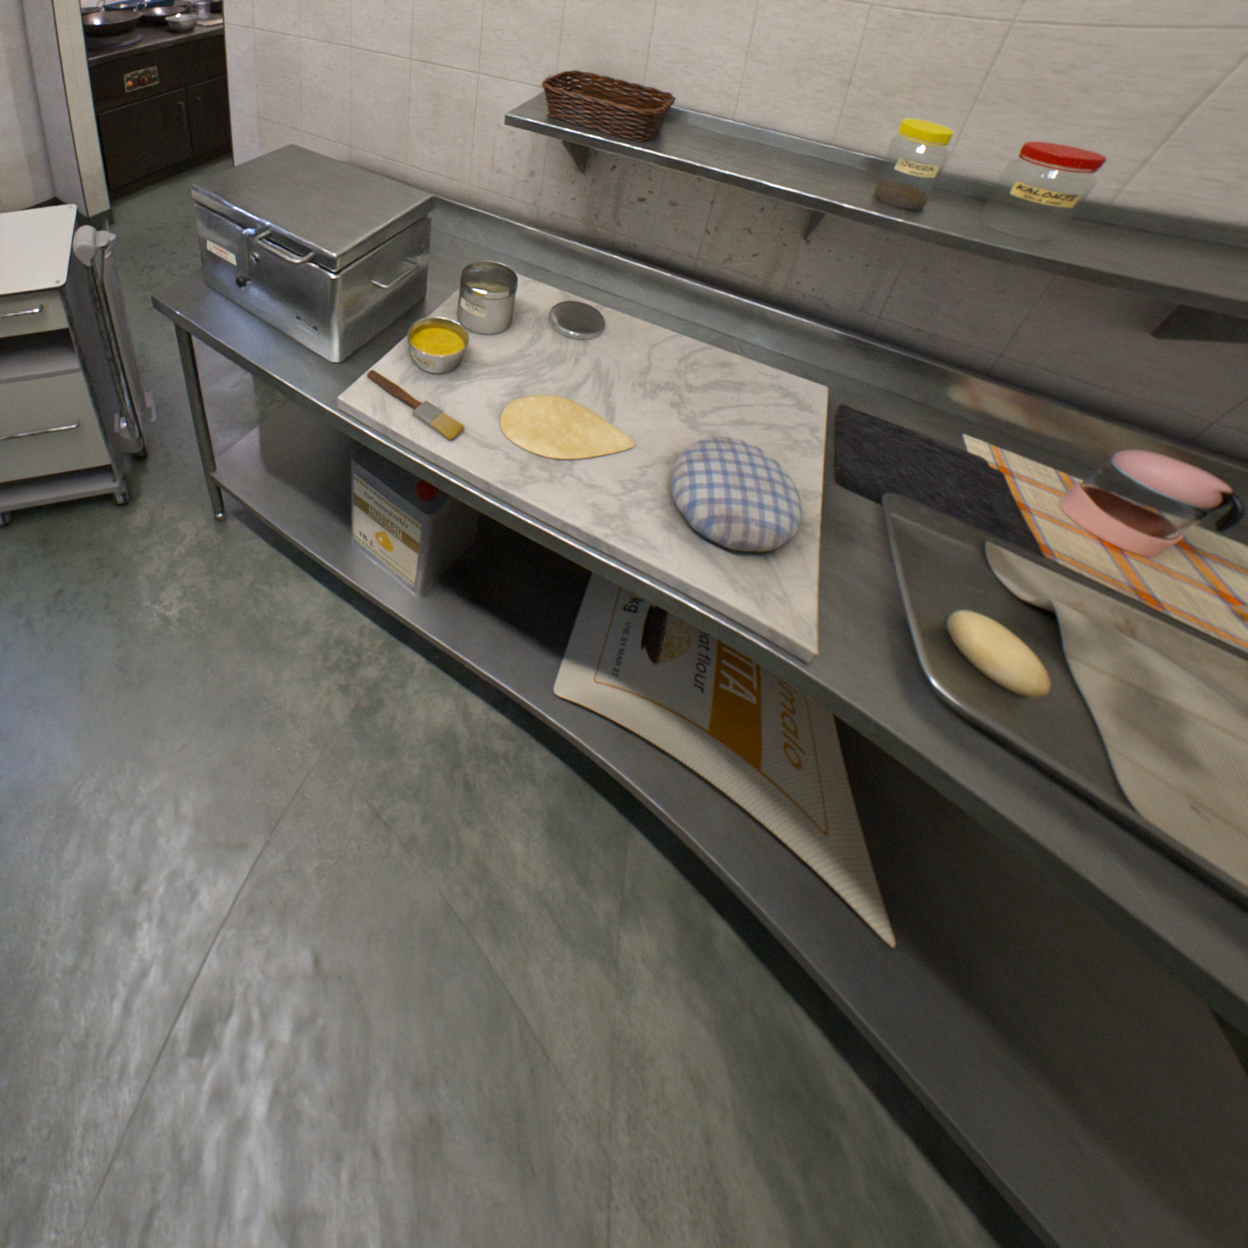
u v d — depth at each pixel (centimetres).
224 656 136.8
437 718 124.9
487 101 151.9
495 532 148.4
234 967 94.8
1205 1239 77.5
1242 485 85.2
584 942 97.5
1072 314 90.4
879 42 95.8
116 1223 82.8
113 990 93.8
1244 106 75.7
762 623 68.4
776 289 120.8
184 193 374.4
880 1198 87.0
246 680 131.8
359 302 119.7
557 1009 92.8
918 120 87.6
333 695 129.4
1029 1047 83.6
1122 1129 81.1
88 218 323.6
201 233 137.3
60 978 95.0
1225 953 54.0
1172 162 79.9
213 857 104.1
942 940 88.3
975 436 97.5
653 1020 93.0
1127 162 81.9
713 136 116.1
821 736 99.7
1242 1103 84.4
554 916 99.4
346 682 132.2
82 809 109.5
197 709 125.3
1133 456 79.1
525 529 88.4
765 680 101.9
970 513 82.7
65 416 155.1
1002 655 64.9
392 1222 82.3
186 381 149.7
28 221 164.9
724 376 111.0
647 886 102.7
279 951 95.9
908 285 103.7
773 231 118.0
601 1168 85.3
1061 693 66.1
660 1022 92.9
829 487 89.0
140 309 269.4
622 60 127.8
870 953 86.3
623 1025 92.4
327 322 117.1
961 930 89.4
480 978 94.3
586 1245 82.2
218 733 121.1
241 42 200.3
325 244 112.7
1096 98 81.5
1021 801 58.5
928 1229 86.3
